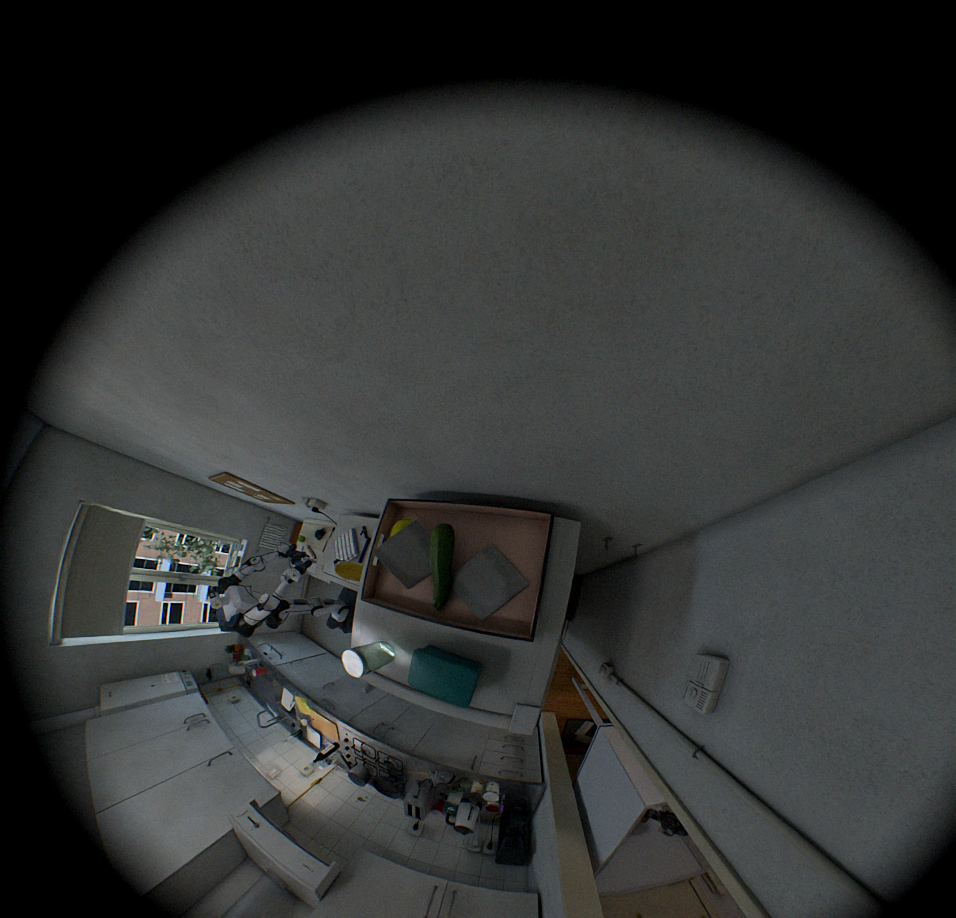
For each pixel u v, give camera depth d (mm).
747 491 208
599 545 754
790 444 97
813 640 98
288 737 621
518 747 1129
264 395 110
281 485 511
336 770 607
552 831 377
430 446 310
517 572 423
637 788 348
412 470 405
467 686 327
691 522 384
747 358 55
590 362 123
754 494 205
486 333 103
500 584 419
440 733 1116
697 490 269
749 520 245
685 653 359
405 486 499
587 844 299
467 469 386
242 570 625
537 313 81
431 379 160
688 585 422
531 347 117
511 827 489
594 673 856
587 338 97
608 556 890
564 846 273
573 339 101
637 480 308
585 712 1589
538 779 785
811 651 96
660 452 222
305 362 91
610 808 369
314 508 687
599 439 238
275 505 932
